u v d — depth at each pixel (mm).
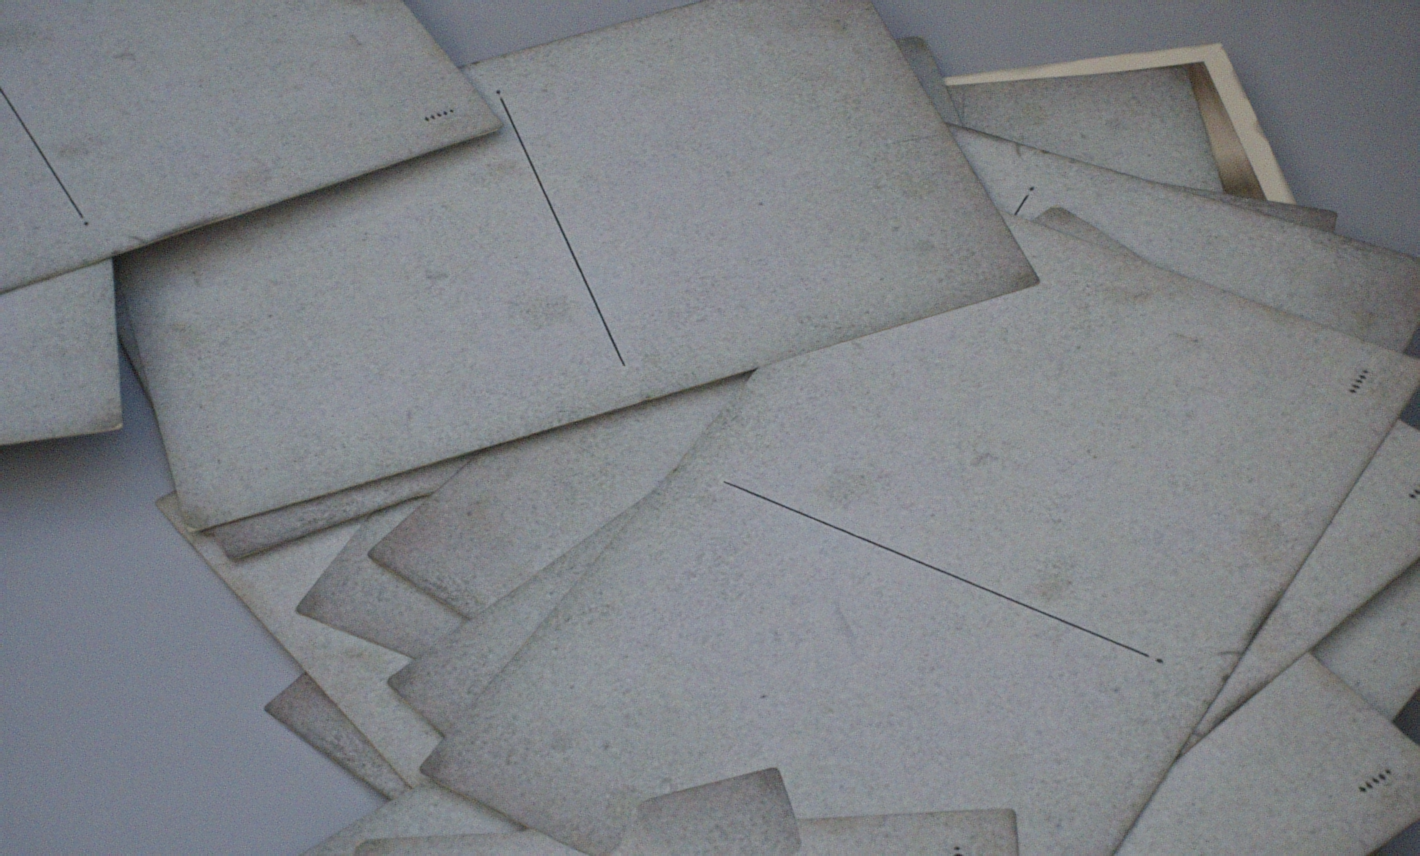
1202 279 466
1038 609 419
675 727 410
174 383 465
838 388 452
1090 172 485
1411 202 502
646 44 512
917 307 462
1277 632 413
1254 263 468
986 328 458
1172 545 425
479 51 526
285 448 453
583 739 410
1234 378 446
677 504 439
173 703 426
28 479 455
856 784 401
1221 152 500
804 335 460
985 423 444
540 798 404
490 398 457
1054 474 436
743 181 486
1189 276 467
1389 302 460
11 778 416
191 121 497
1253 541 424
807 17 513
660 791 403
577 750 409
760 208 481
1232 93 511
